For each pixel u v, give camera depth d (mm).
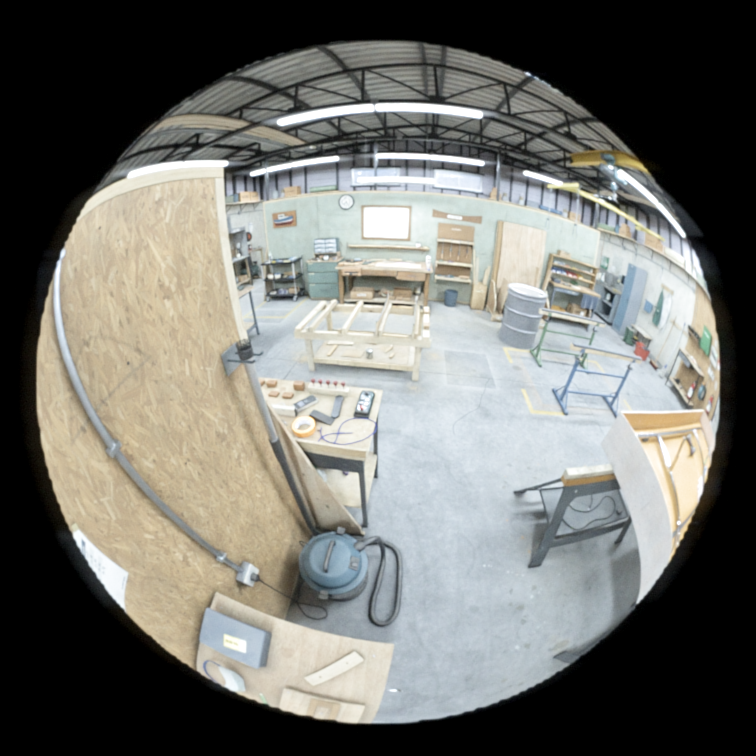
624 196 2795
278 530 1117
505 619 1059
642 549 628
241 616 530
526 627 967
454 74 1635
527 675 576
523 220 4018
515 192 5860
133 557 314
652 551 526
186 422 571
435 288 5197
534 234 4050
